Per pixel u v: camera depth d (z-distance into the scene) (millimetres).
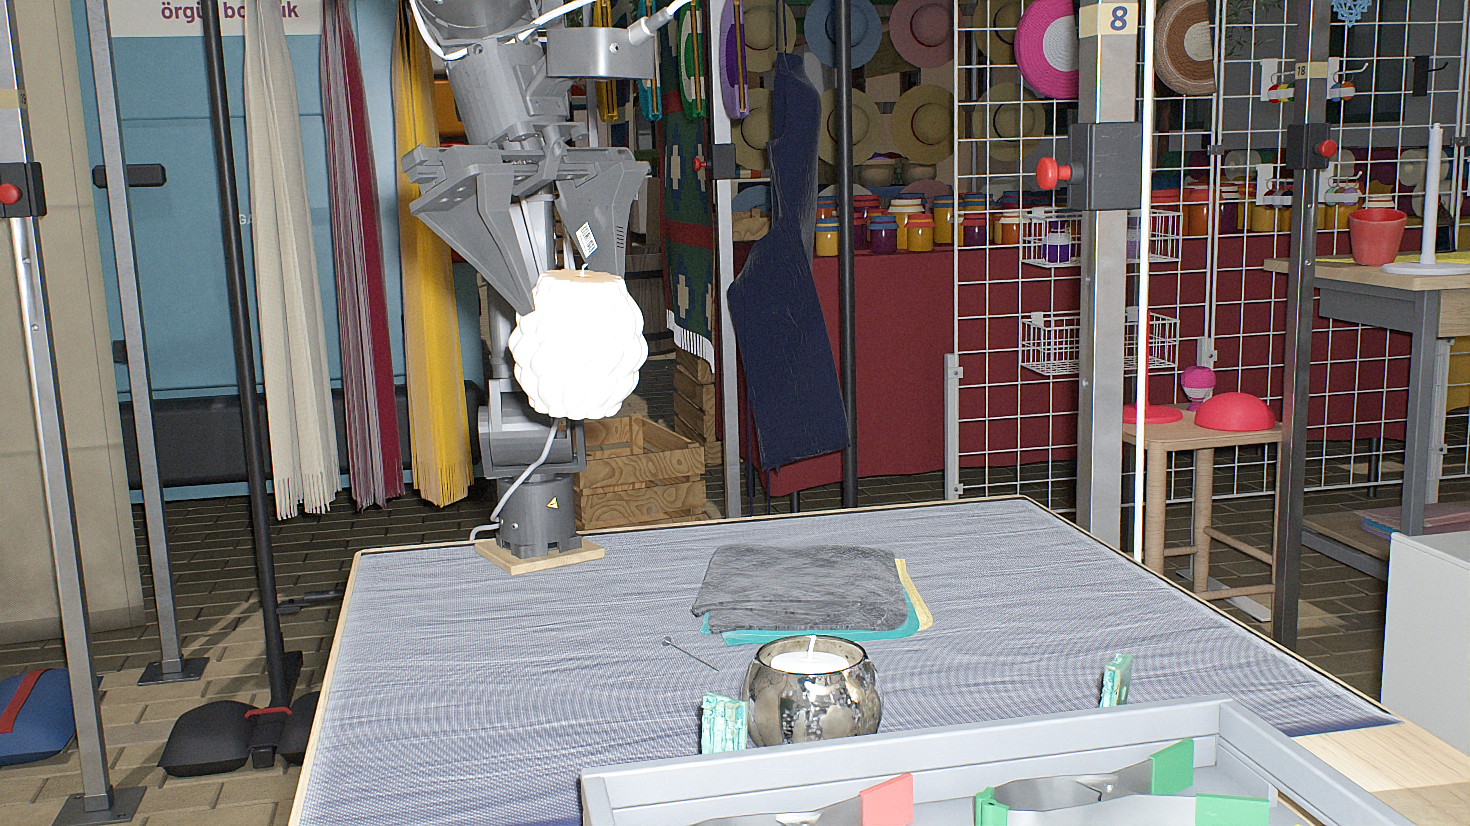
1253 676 821
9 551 2693
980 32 5832
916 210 3536
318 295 2478
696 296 3801
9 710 2433
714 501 4054
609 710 802
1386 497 3865
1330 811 583
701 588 960
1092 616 934
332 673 876
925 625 920
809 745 632
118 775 2348
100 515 2726
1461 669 1202
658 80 2447
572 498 1100
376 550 1149
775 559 1011
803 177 2547
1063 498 3963
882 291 3388
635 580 1044
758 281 2602
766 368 2631
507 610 984
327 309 3156
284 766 2368
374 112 3099
